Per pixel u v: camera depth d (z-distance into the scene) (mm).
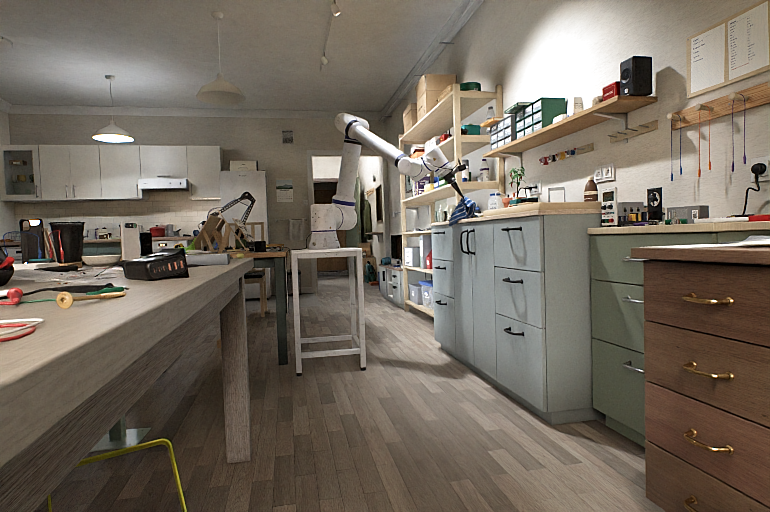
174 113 6872
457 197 3493
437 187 4125
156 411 2345
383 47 4914
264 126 7154
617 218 1879
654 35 2094
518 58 3290
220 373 2989
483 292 2557
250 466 1737
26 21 4094
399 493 1520
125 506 1498
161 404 2445
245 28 4370
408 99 6156
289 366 3100
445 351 3360
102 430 447
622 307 1791
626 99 2058
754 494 1001
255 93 6295
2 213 6245
